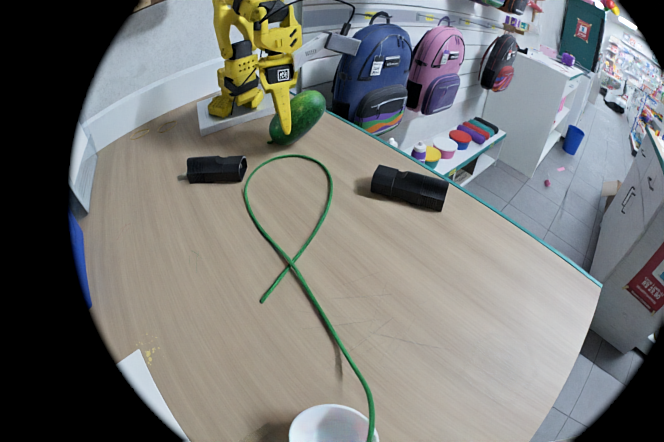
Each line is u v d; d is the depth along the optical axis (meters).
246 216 0.285
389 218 0.301
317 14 0.750
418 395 0.167
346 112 0.890
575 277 0.251
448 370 0.183
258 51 0.717
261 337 0.190
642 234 0.741
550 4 2.153
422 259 0.264
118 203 0.270
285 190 0.321
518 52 1.700
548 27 2.421
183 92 0.498
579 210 1.812
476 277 0.252
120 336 0.146
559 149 2.545
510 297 0.235
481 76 1.588
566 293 0.236
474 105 1.967
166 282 0.207
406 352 0.195
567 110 2.360
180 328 0.177
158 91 0.443
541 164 2.245
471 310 0.225
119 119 0.389
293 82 0.326
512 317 0.219
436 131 1.758
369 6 0.865
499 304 0.229
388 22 0.799
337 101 0.863
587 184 2.111
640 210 0.856
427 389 0.171
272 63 0.305
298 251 0.259
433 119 1.655
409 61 0.890
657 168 0.777
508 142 2.075
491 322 0.215
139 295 0.187
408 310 0.223
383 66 0.818
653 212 0.682
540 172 2.142
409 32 1.082
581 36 2.652
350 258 0.259
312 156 0.376
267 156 0.370
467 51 1.477
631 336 0.846
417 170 0.370
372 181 0.315
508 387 0.168
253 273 0.234
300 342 0.193
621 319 0.896
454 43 0.996
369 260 0.259
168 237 0.247
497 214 0.319
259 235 0.268
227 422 0.128
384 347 0.197
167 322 0.177
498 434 0.136
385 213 0.307
